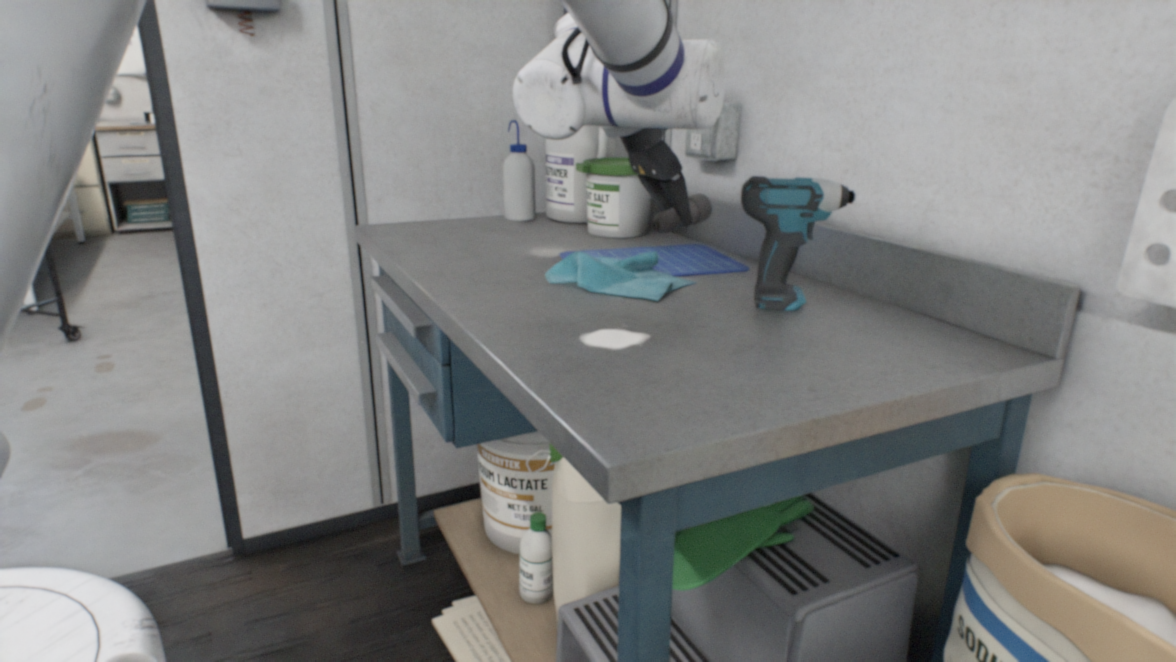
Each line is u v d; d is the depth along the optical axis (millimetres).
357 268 1850
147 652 248
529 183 1704
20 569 286
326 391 1908
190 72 1581
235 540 1917
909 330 991
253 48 1619
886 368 861
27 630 255
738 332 978
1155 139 798
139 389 2935
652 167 1087
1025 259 940
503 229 1629
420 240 1510
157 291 4241
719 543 1039
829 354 903
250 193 1698
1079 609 681
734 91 1401
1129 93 813
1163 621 815
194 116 1607
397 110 1787
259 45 1623
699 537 1051
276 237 1749
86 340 3463
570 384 808
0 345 379
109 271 4655
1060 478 938
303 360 1860
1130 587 860
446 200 1902
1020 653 751
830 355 900
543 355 892
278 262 1767
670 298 1127
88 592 272
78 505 2151
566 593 1378
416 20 1749
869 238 1122
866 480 1235
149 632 257
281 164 1709
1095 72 839
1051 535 893
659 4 747
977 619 810
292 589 1806
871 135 1129
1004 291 941
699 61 841
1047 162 899
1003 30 925
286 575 1856
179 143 1609
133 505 2151
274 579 1841
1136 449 855
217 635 1658
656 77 817
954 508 1087
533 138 1958
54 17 365
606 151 1650
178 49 1560
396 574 1860
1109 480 885
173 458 2414
